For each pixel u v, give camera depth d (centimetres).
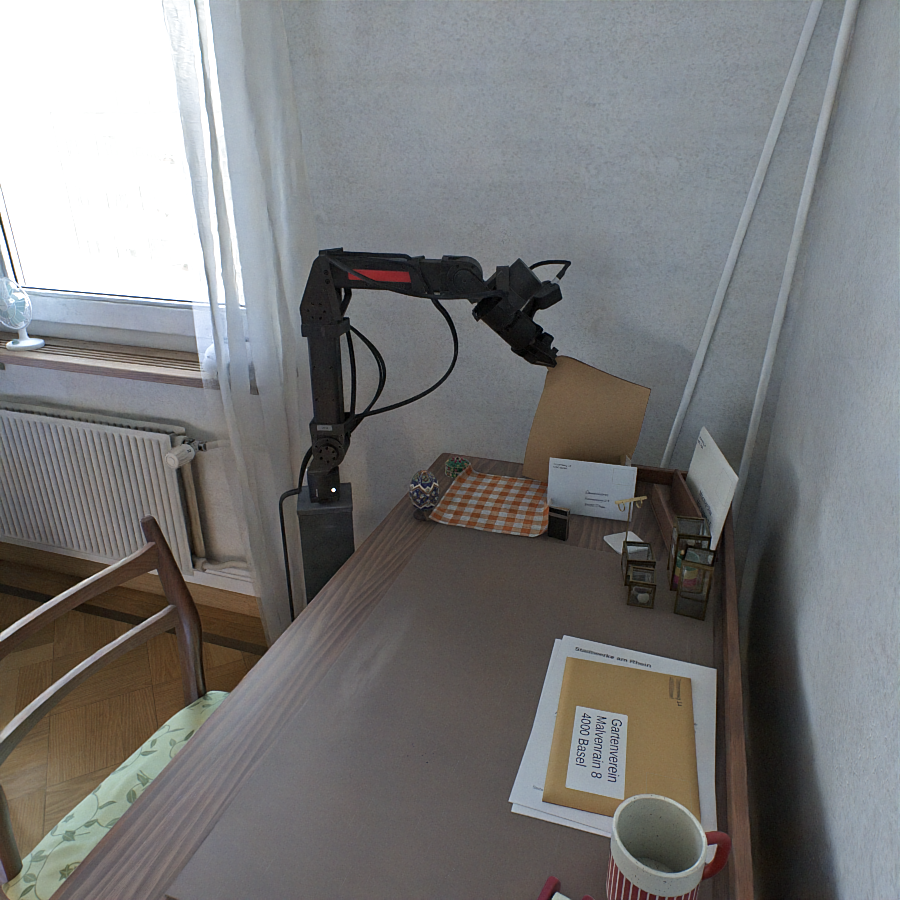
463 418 177.6
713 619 106.1
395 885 68.0
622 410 127.4
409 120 153.9
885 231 82.6
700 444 130.8
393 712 88.3
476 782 78.7
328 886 67.9
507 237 156.7
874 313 82.1
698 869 60.4
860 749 65.9
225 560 224.5
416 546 124.9
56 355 196.4
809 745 84.8
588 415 132.2
